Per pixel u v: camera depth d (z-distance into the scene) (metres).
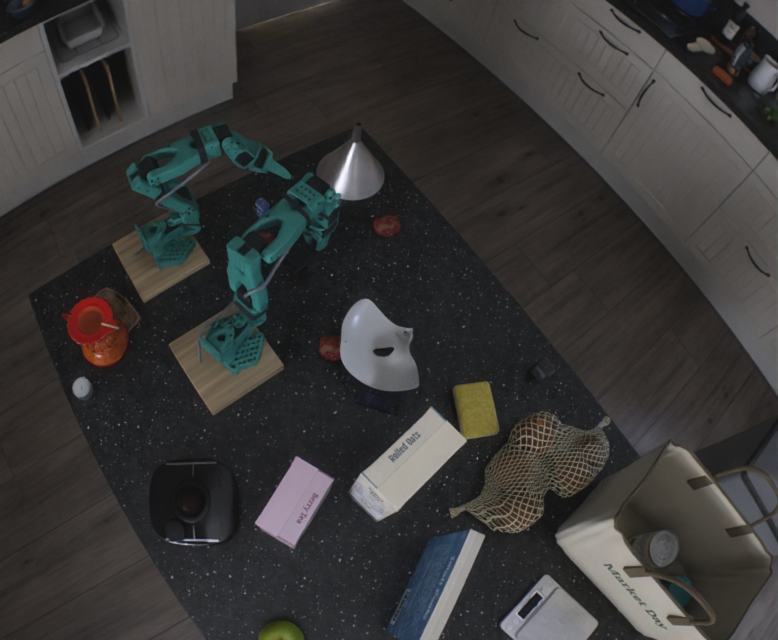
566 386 1.024
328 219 0.839
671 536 0.808
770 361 2.182
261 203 1.044
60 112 1.741
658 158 2.185
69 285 0.943
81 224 2.009
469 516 0.882
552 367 1.009
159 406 0.877
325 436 0.907
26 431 1.601
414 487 0.686
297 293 1.019
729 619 0.647
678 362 2.187
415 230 1.128
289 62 2.628
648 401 2.073
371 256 1.082
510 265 2.255
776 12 1.706
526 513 0.827
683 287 2.388
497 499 0.900
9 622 1.269
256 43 2.672
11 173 1.771
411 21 2.975
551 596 0.813
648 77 1.998
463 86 2.747
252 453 0.872
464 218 2.325
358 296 1.038
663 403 2.081
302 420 0.913
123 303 0.948
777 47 1.799
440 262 1.103
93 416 0.844
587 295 2.256
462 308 1.063
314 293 1.025
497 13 2.482
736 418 2.109
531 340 1.057
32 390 1.672
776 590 1.741
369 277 1.060
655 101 2.036
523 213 2.399
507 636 0.791
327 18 2.867
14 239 1.921
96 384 0.870
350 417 0.930
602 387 2.068
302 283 1.030
